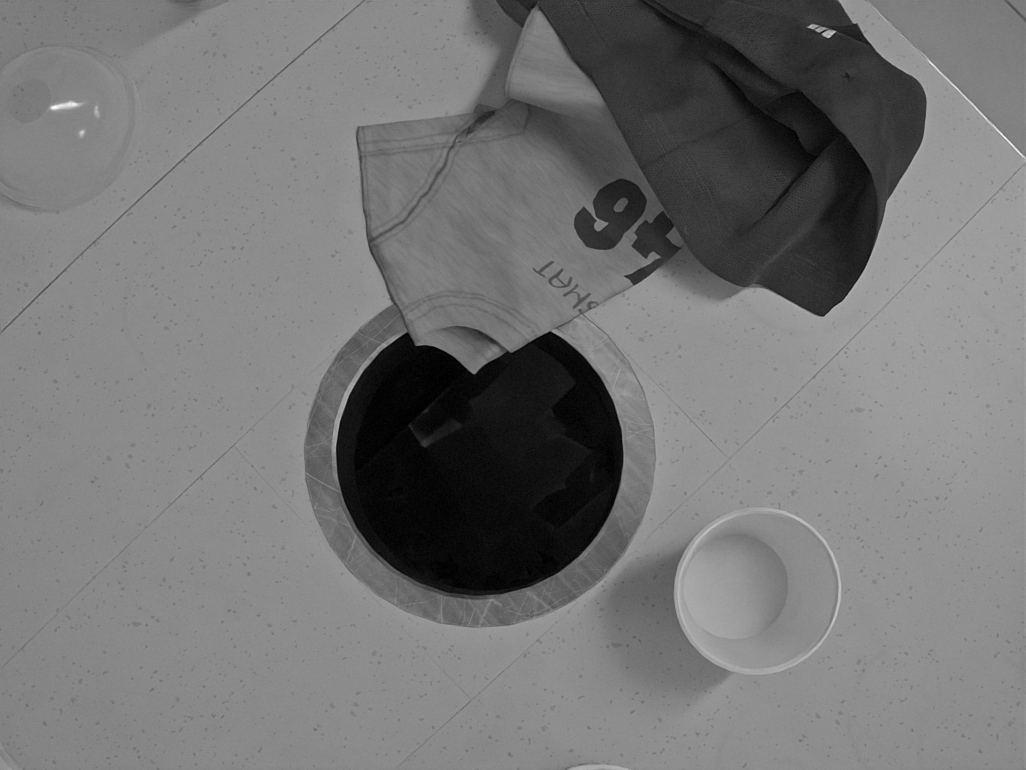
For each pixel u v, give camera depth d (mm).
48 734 634
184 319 660
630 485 645
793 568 624
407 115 672
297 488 648
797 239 641
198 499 648
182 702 635
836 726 631
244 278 662
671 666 636
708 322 656
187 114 673
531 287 647
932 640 635
